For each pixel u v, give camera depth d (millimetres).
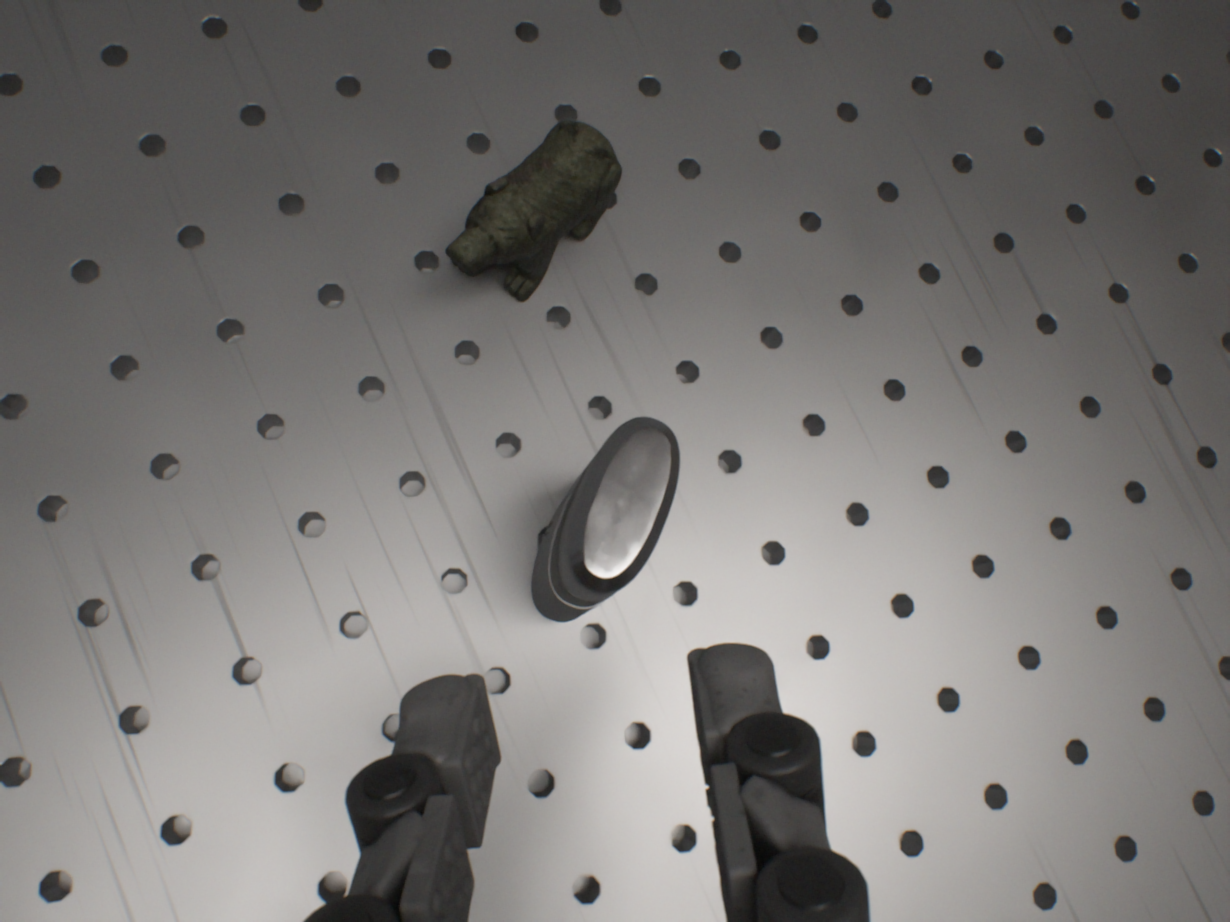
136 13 268
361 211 267
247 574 244
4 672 231
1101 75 314
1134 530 285
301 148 268
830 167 293
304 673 242
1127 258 302
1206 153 318
